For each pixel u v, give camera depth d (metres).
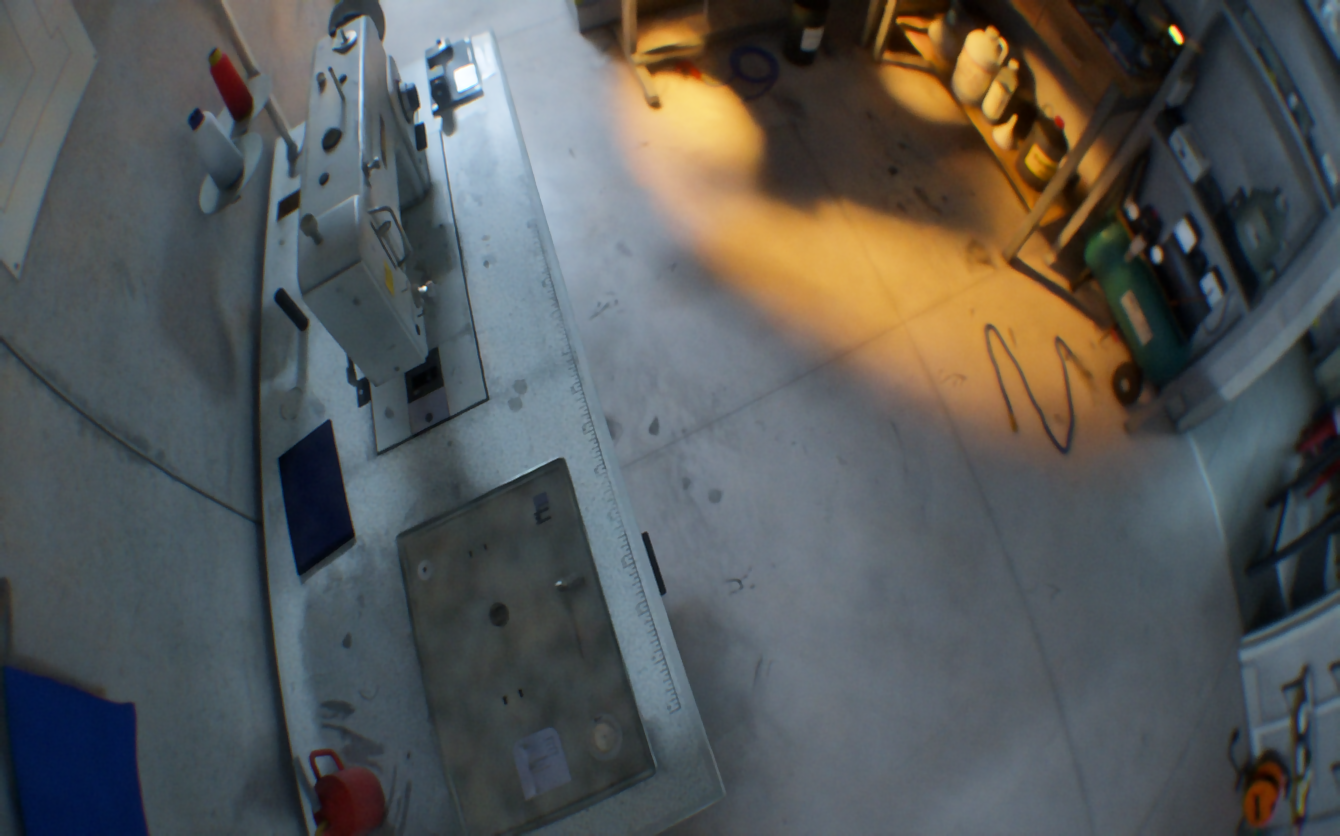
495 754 0.517
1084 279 1.598
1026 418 1.488
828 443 1.459
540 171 1.807
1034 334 1.603
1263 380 1.576
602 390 1.510
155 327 0.452
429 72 0.836
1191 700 1.093
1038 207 1.479
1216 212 0.957
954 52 1.780
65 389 0.275
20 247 0.201
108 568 0.301
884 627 1.278
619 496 0.626
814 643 1.269
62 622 0.215
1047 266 1.717
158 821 0.257
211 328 0.586
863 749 1.170
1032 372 1.549
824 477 1.424
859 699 1.215
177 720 0.341
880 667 1.242
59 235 0.271
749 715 1.210
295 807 0.483
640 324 1.586
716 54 2.055
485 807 0.496
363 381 0.674
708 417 1.484
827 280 1.653
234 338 0.647
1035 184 1.594
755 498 1.404
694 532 1.372
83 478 0.288
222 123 0.642
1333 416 1.036
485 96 0.876
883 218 1.755
